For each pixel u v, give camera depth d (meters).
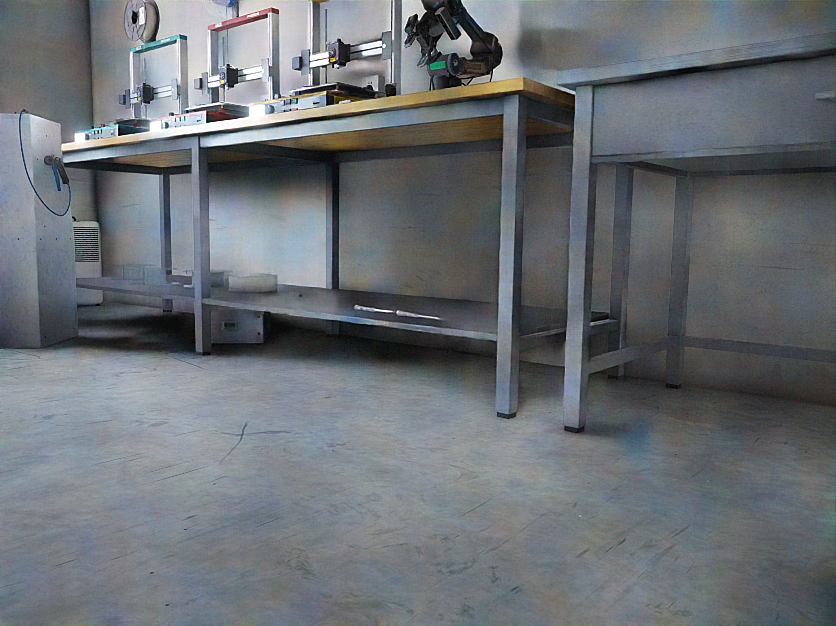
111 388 1.959
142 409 1.737
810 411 1.815
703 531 1.067
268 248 3.312
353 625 0.799
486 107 1.672
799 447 1.501
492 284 2.538
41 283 2.595
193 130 2.358
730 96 1.327
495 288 2.531
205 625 0.794
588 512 1.133
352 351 2.620
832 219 1.852
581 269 1.542
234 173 3.430
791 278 1.924
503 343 1.684
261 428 1.586
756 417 1.746
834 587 0.901
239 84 3.353
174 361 2.371
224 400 1.841
